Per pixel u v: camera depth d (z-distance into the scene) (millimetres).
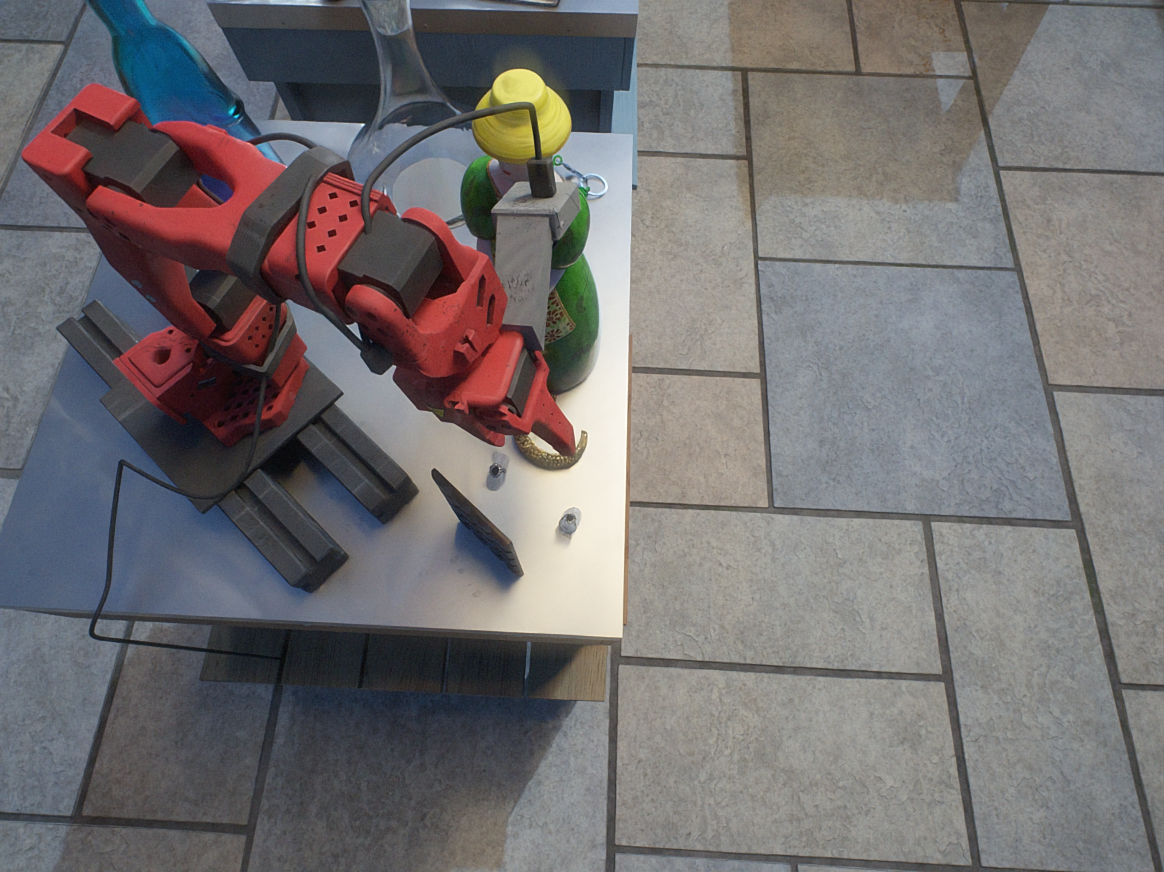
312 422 520
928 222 1444
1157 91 1584
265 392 496
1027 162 1505
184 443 500
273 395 497
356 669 824
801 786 1048
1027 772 1055
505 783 1048
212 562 514
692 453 1249
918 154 1513
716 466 1240
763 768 1057
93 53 1622
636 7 752
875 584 1161
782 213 1452
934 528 1198
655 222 1442
